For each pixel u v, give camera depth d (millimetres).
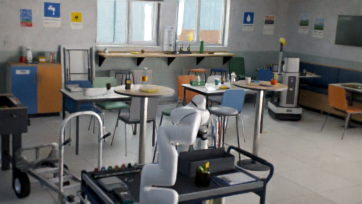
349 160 6538
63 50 8324
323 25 9859
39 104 7925
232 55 9779
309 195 5199
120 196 2459
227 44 10093
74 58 8435
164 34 9241
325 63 9854
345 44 9297
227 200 4926
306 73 9294
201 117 2406
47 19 8137
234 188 2710
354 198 5204
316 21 10020
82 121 7879
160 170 2122
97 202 2588
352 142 7471
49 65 7885
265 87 5690
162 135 2139
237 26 10138
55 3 8156
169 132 2159
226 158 2976
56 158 5089
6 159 5464
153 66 9302
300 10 10406
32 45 8092
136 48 9051
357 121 8744
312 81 10093
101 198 2611
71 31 8375
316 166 6195
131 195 2552
